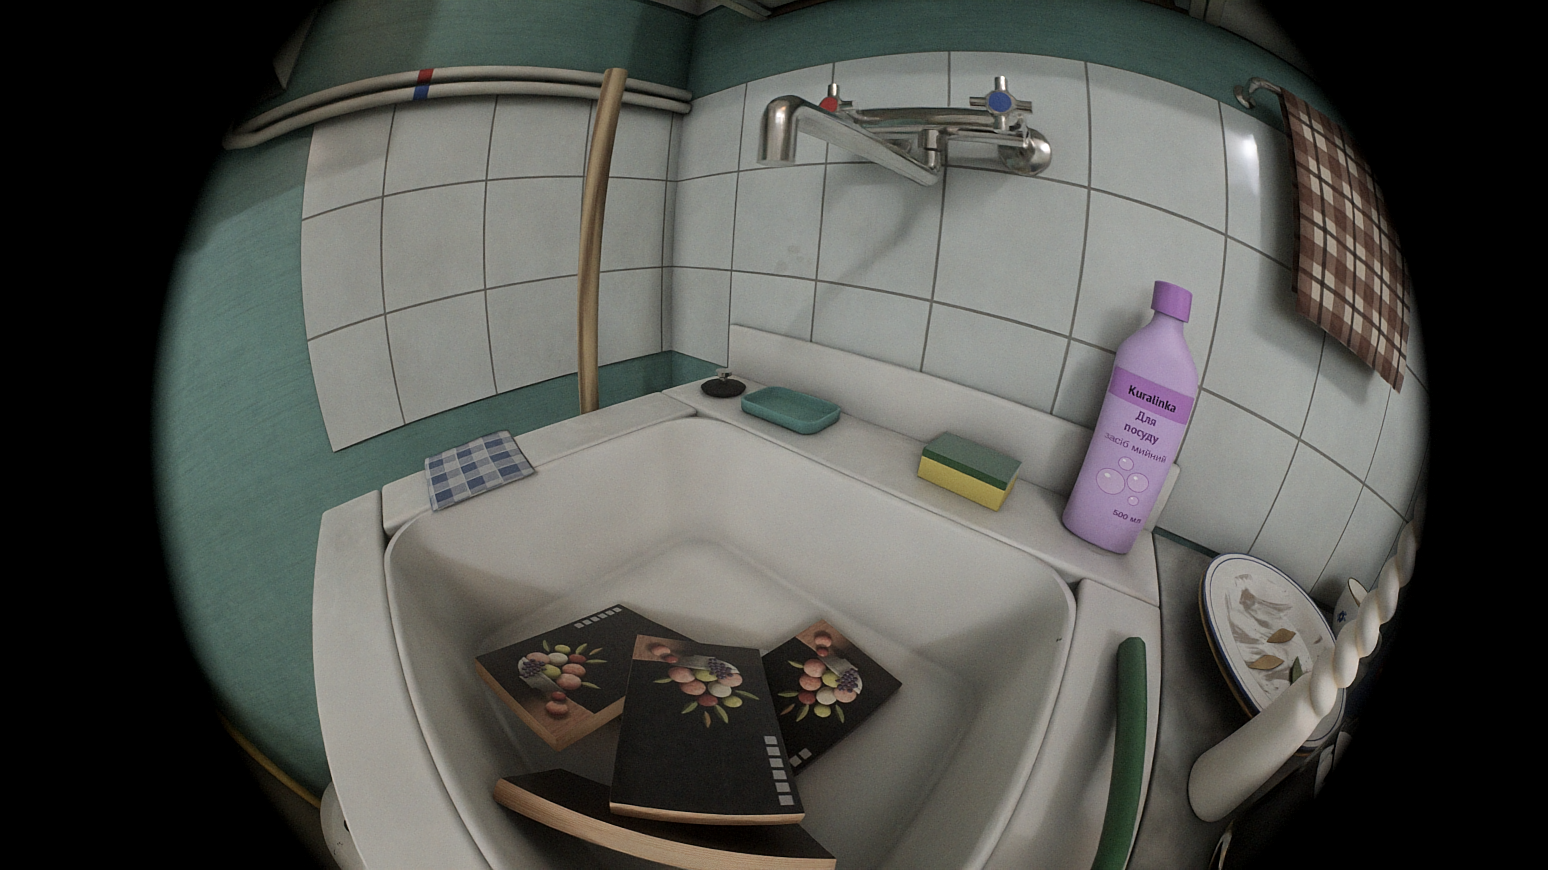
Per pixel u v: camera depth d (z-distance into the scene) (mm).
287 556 217
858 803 221
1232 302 196
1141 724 108
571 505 373
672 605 403
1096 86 206
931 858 117
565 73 340
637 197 548
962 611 320
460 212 348
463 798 83
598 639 304
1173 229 219
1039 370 355
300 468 241
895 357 455
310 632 237
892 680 319
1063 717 148
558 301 517
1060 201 285
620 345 629
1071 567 261
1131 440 243
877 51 329
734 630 383
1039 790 112
